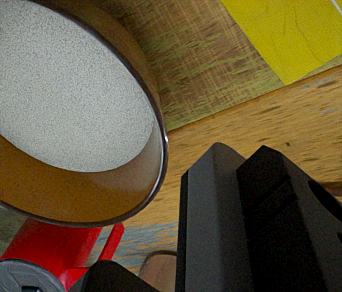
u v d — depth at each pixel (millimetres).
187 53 470
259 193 56
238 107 494
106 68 428
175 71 486
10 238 2207
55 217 500
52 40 420
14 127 504
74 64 430
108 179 500
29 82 460
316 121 478
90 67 430
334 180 517
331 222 51
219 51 459
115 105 450
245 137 514
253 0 412
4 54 449
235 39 447
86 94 445
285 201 50
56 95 457
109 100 447
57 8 340
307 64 434
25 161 523
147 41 474
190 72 482
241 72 467
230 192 58
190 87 493
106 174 506
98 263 78
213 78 479
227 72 471
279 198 51
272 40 429
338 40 412
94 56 423
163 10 449
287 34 421
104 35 349
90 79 437
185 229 56
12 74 461
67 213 499
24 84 463
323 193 60
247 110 492
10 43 437
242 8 418
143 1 449
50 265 528
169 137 542
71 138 490
